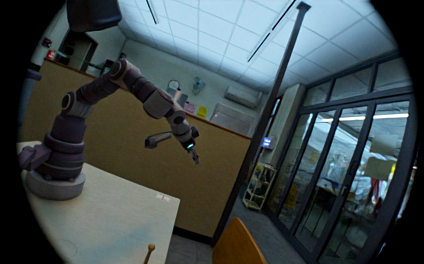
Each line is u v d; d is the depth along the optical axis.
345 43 1.993
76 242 0.309
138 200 0.598
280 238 2.397
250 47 3.023
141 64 4.701
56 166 0.398
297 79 3.485
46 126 1.479
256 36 2.646
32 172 0.376
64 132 0.414
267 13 2.079
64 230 0.321
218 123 1.739
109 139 1.555
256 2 1.963
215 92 4.942
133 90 0.350
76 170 0.447
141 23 3.523
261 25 2.350
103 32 3.621
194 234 1.664
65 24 2.508
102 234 0.370
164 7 2.698
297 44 2.438
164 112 0.336
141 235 0.428
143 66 4.709
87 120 1.527
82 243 0.315
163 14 2.926
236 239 0.564
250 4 2.035
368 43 1.794
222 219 1.676
